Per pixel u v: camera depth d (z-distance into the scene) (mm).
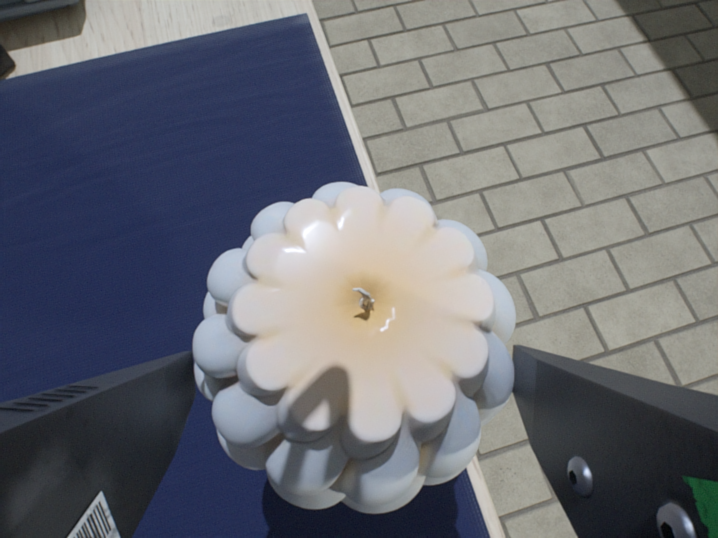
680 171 1111
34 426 62
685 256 1023
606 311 973
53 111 282
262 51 301
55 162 267
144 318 232
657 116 1176
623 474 69
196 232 250
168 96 286
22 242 248
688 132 1156
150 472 88
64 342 227
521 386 103
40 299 235
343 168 266
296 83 290
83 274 241
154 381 89
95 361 223
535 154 1127
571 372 82
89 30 310
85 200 258
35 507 62
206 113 281
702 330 957
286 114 281
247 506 199
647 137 1149
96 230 251
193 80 291
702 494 55
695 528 57
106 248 246
